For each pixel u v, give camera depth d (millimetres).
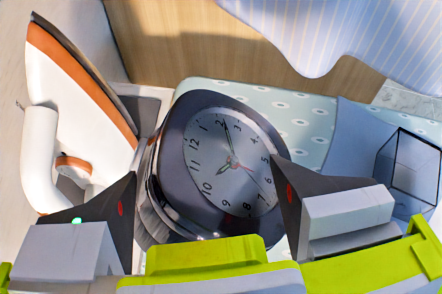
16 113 370
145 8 572
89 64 303
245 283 81
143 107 484
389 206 117
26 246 107
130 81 820
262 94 483
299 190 132
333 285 101
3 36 314
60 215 127
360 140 456
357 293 97
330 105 478
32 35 236
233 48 642
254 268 85
